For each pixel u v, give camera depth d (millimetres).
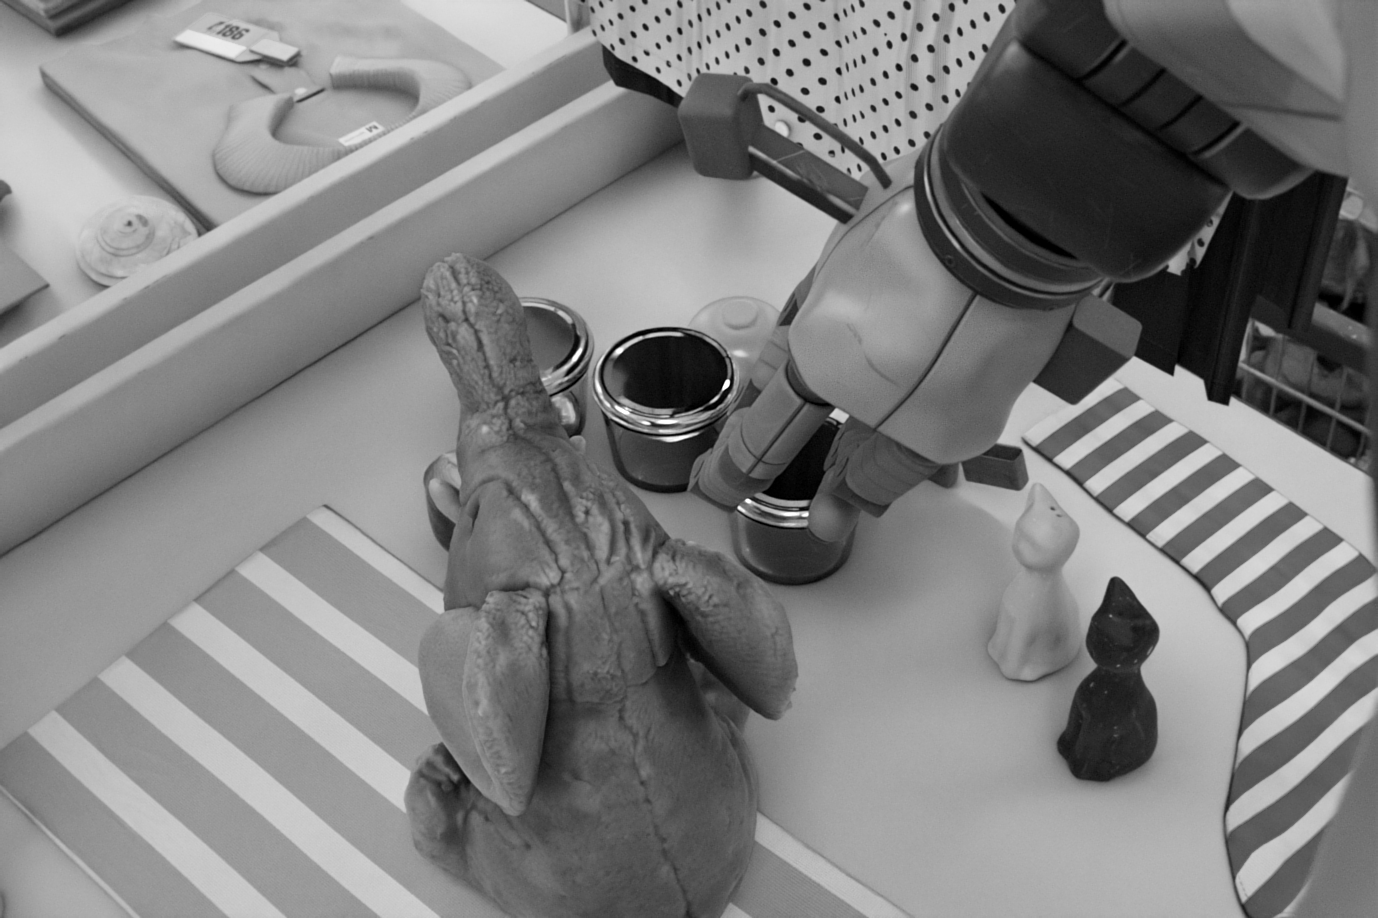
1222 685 933
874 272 480
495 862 795
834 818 883
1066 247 433
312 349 1118
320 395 1107
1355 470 1041
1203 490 1026
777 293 1165
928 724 922
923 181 461
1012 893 850
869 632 965
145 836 879
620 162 1245
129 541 1025
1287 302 911
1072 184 419
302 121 1281
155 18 1390
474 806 815
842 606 979
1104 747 878
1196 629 960
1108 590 845
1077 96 409
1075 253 433
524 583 726
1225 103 325
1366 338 1453
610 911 770
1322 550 992
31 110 1341
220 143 1254
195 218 1233
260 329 1077
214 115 1298
